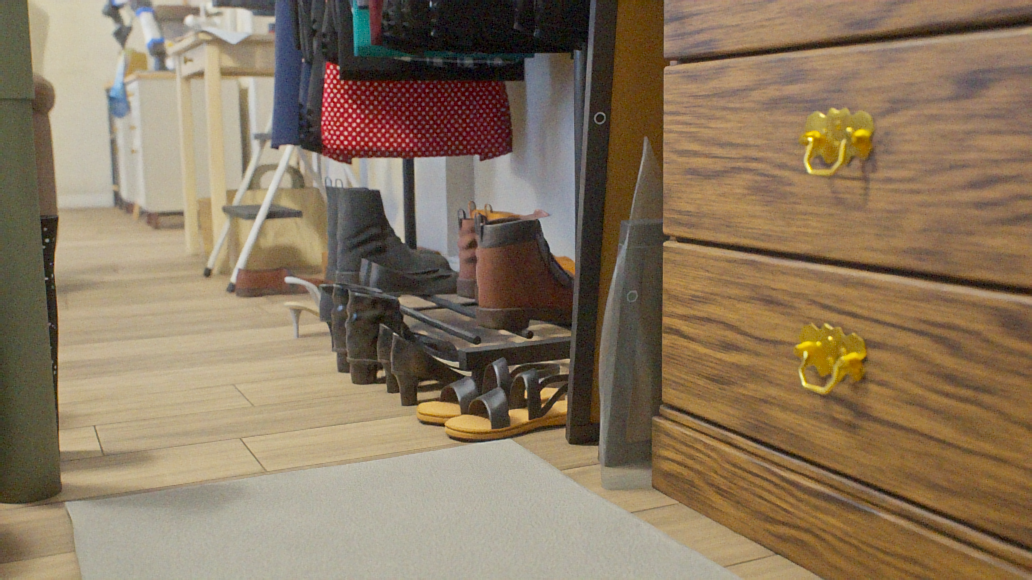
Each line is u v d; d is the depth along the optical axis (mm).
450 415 1625
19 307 1276
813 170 996
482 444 1496
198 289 3131
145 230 5161
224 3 2971
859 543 1003
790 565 1090
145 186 5149
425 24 1856
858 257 982
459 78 2358
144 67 6672
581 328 1465
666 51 1238
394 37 1919
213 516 1238
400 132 2432
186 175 3978
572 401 1502
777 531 1114
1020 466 837
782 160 1068
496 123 2533
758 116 1097
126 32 5500
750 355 1139
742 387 1156
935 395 911
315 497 1299
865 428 991
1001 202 835
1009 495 848
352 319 1884
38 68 6726
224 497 1293
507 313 1793
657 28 1347
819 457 1052
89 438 1588
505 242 1774
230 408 1754
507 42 1928
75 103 6847
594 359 1491
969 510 886
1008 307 836
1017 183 820
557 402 1671
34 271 1289
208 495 1299
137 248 4323
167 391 1880
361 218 2294
